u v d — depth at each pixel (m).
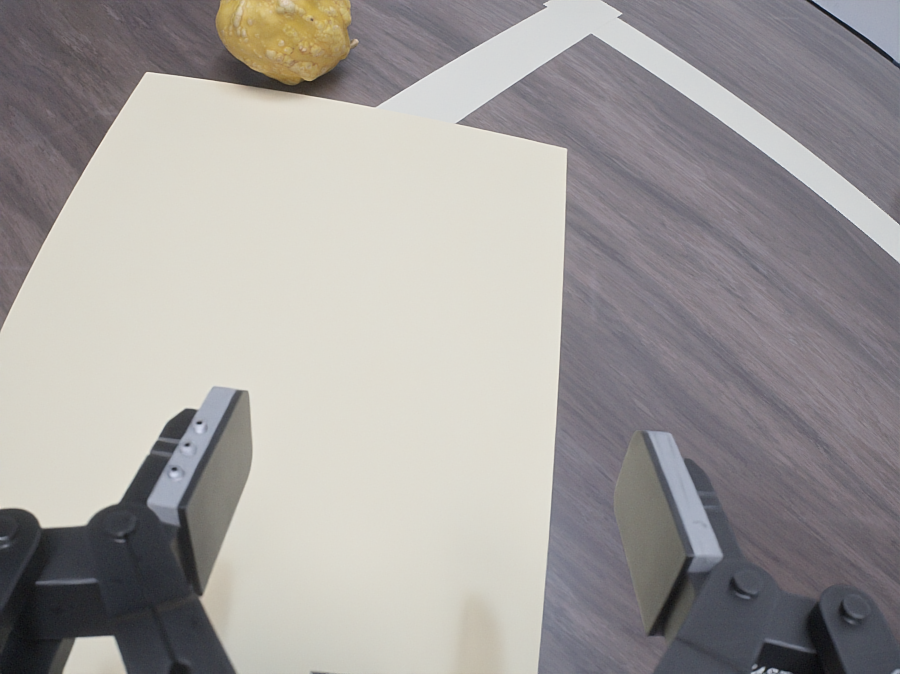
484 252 0.300
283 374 0.253
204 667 0.064
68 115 0.307
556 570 0.235
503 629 0.217
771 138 0.397
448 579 0.223
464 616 0.218
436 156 0.326
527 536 0.236
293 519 0.225
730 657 0.078
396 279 0.284
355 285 0.279
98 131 0.305
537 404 0.265
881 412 0.300
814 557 0.253
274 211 0.292
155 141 0.302
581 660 0.219
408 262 0.290
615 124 0.371
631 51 0.416
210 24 0.361
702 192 0.355
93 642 0.188
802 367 0.305
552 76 0.384
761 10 0.496
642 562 0.116
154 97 0.317
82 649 0.185
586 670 0.217
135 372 0.241
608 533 0.246
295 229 0.289
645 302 0.307
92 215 0.274
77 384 0.233
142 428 0.230
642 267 0.318
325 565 0.218
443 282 0.288
